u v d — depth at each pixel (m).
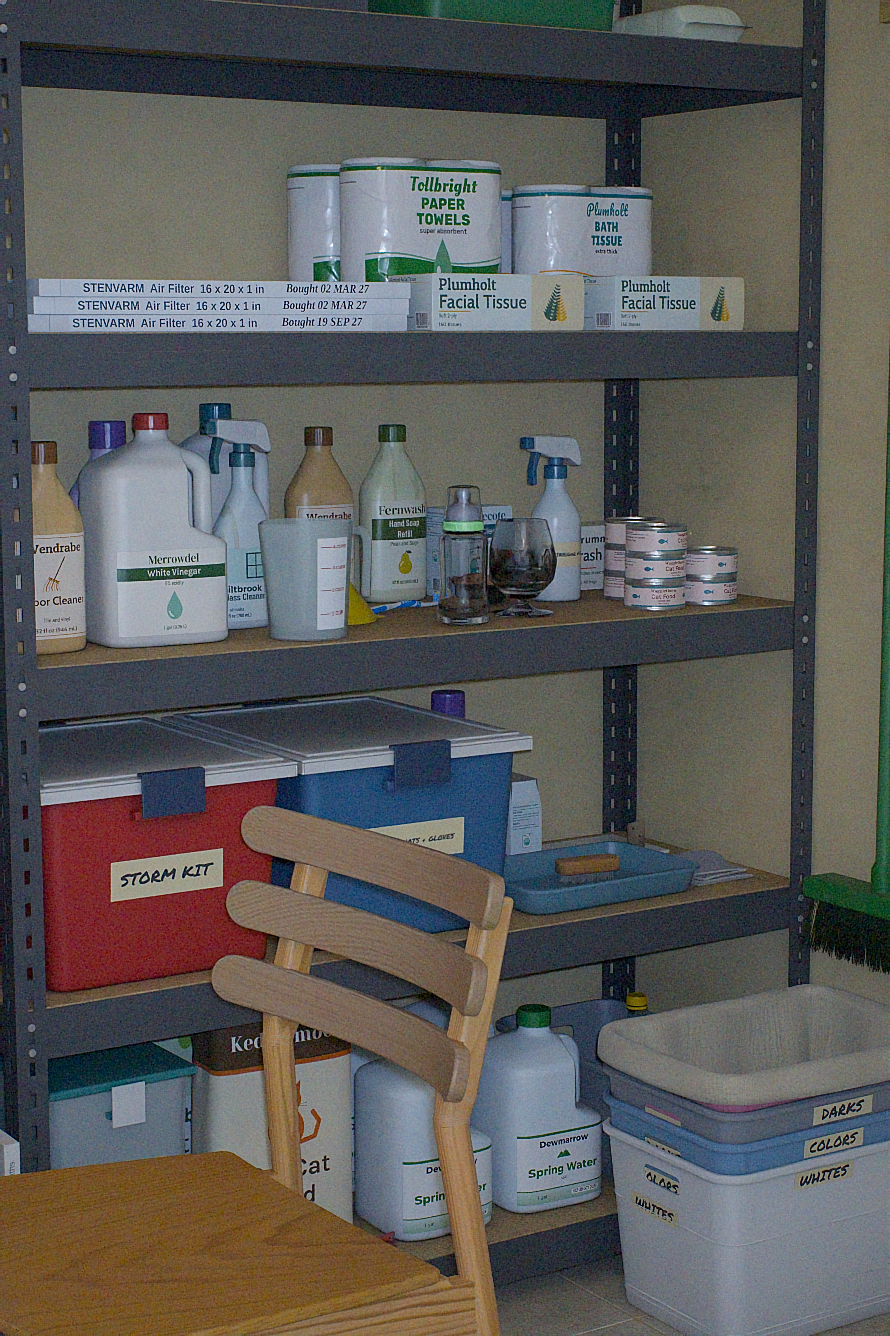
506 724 3.670
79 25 2.676
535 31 3.005
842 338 3.286
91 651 2.875
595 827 3.785
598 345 3.111
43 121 3.158
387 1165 3.182
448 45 2.938
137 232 3.248
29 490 2.702
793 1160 3.045
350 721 3.259
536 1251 3.220
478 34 2.960
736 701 3.538
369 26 2.876
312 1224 2.323
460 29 2.945
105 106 3.203
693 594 3.343
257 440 3.089
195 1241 2.263
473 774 3.112
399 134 3.453
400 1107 3.154
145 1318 2.060
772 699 3.468
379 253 3.111
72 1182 2.407
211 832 2.916
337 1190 3.160
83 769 2.903
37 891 2.762
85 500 2.922
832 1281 3.120
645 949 3.265
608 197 3.313
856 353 3.265
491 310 3.032
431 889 2.328
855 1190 3.112
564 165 3.614
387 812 3.052
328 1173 3.149
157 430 2.924
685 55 3.135
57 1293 2.117
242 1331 2.052
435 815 3.092
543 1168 3.276
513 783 3.470
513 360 3.042
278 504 3.412
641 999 3.553
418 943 2.331
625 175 3.647
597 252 3.312
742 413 3.476
